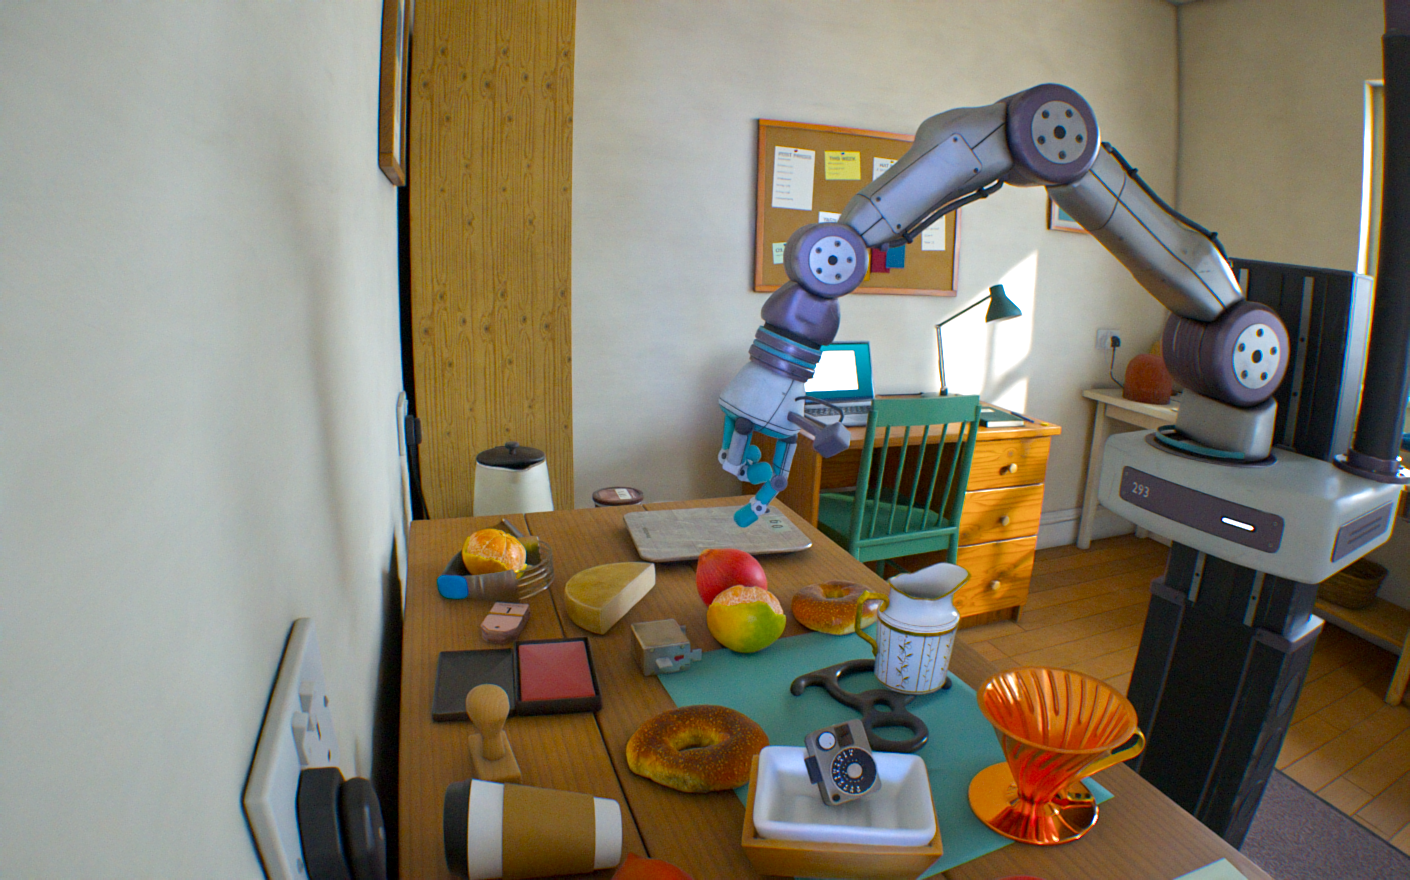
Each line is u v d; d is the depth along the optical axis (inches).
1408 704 76.58
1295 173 102.54
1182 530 26.58
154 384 7.64
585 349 102.37
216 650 9.16
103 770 5.34
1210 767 32.57
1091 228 25.93
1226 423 27.11
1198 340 26.62
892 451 113.01
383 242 42.85
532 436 63.70
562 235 60.47
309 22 16.35
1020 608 107.32
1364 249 93.92
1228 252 118.22
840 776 19.30
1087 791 20.74
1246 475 24.75
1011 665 95.98
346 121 24.72
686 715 23.80
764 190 103.84
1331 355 26.64
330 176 21.51
